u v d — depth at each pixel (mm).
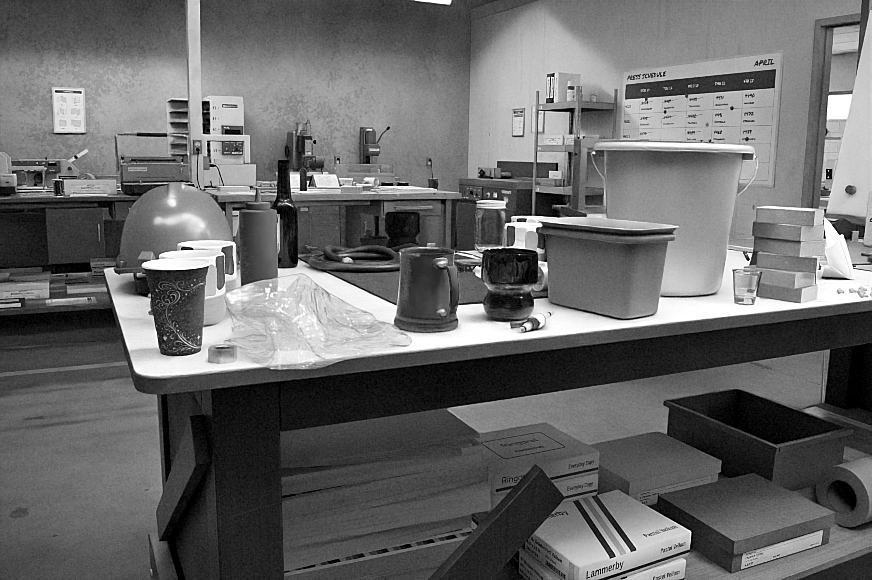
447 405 1066
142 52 7851
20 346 4527
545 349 1040
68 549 2219
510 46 8685
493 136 9152
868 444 2195
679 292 1333
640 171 1309
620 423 3405
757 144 5634
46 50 7447
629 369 1207
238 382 856
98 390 3728
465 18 9429
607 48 7149
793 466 1865
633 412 3556
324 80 8764
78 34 7553
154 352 912
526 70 8419
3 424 3225
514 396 1115
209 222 1288
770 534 1524
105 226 7960
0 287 4864
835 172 2520
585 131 7535
